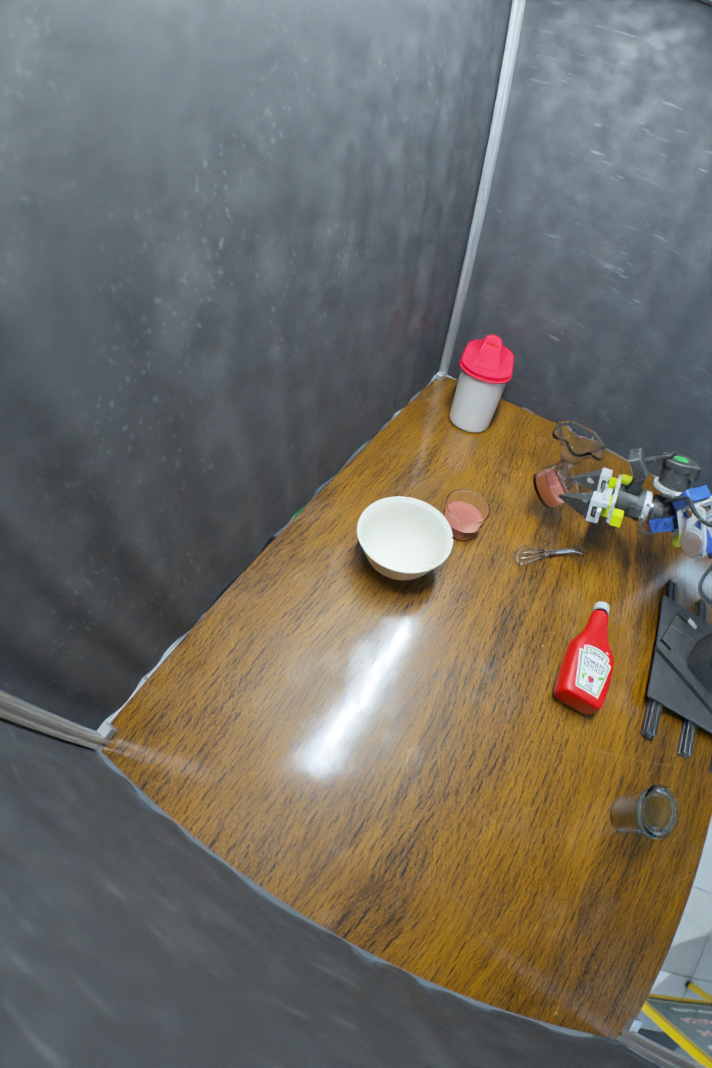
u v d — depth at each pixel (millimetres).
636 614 651
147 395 327
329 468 764
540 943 359
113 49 103
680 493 539
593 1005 293
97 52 99
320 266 427
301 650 587
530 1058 189
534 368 900
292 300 417
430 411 945
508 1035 239
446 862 429
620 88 330
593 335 750
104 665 449
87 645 408
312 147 291
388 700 552
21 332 196
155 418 350
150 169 194
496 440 899
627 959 327
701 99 259
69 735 404
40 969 90
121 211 201
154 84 143
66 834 220
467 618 632
